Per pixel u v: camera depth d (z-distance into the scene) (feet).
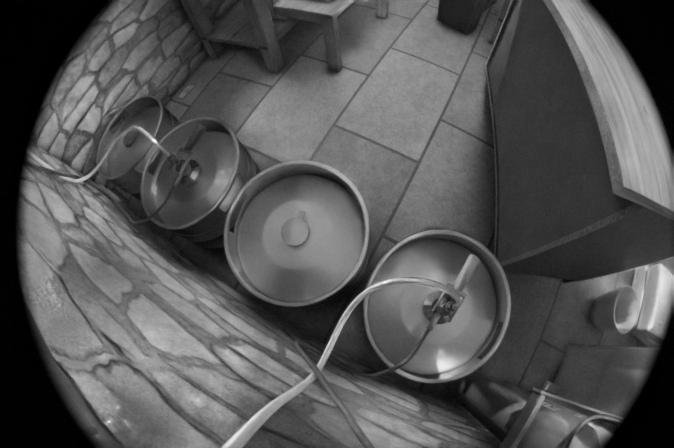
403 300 2.432
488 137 4.008
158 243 3.145
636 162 0.908
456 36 4.585
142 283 1.593
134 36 2.920
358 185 3.901
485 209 3.749
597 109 1.048
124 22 2.553
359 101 4.230
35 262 0.691
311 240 2.583
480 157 3.933
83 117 2.857
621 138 0.941
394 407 2.064
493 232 3.670
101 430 0.345
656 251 1.421
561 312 3.341
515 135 2.960
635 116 0.977
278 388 1.418
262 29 3.461
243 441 0.546
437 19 4.731
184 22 3.665
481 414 2.125
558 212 1.991
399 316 2.406
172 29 3.539
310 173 2.822
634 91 1.028
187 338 1.333
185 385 0.898
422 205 3.799
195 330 1.513
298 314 3.546
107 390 0.539
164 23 3.293
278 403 0.904
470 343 2.341
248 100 4.357
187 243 3.829
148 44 3.291
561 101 1.895
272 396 1.277
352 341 3.442
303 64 4.489
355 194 2.491
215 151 2.873
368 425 1.467
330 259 2.555
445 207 3.780
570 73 1.675
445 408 2.717
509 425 1.609
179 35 3.773
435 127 4.071
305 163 2.578
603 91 1.014
